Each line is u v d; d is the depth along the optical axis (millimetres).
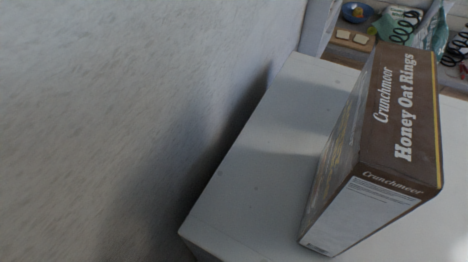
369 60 315
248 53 590
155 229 493
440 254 424
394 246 432
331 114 613
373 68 281
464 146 551
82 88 234
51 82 206
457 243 434
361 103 271
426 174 201
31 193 227
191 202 622
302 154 547
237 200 488
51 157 232
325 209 297
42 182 233
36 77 194
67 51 208
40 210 242
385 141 221
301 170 524
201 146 545
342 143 302
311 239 390
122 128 303
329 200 277
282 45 851
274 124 598
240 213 472
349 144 261
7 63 175
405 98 252
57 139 230
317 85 675
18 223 227
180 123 425
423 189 200
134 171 358
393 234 444
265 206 479
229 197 492
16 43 175
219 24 418
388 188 217
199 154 552
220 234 450
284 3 696
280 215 468
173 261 669
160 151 401
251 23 539
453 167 521
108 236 359
